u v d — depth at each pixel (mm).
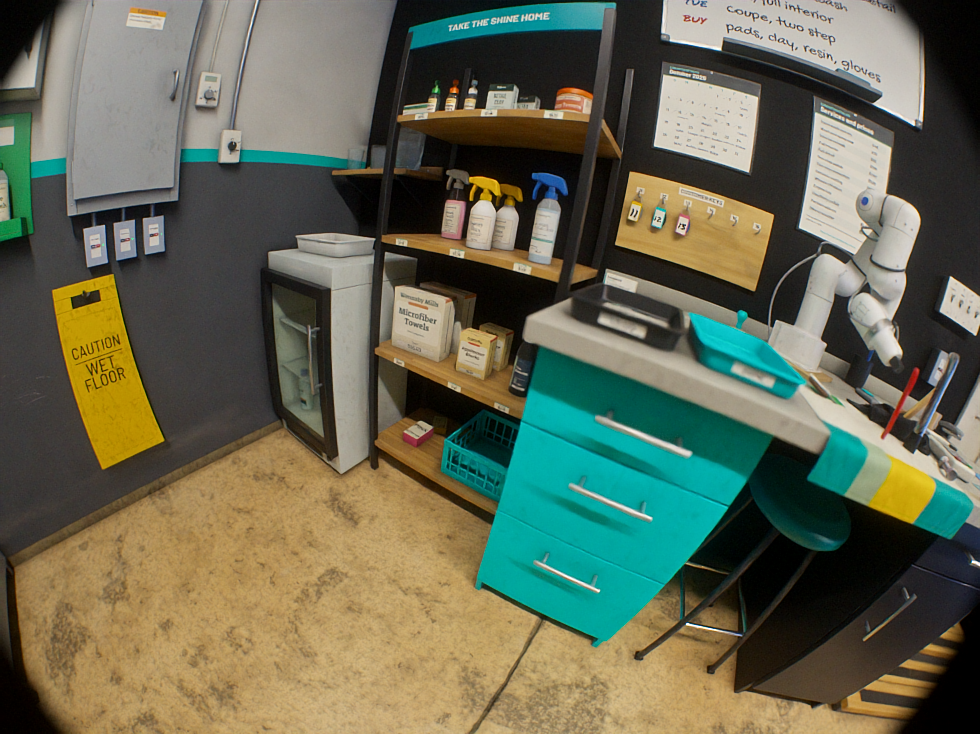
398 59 1103
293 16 709
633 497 575
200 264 912
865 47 281
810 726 353
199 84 596
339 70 1005
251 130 856
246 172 922
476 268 1255
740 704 518
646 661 725
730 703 532
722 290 844
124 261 657
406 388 1500
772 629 602
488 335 1039
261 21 633
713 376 426
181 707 361
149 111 477
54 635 283
